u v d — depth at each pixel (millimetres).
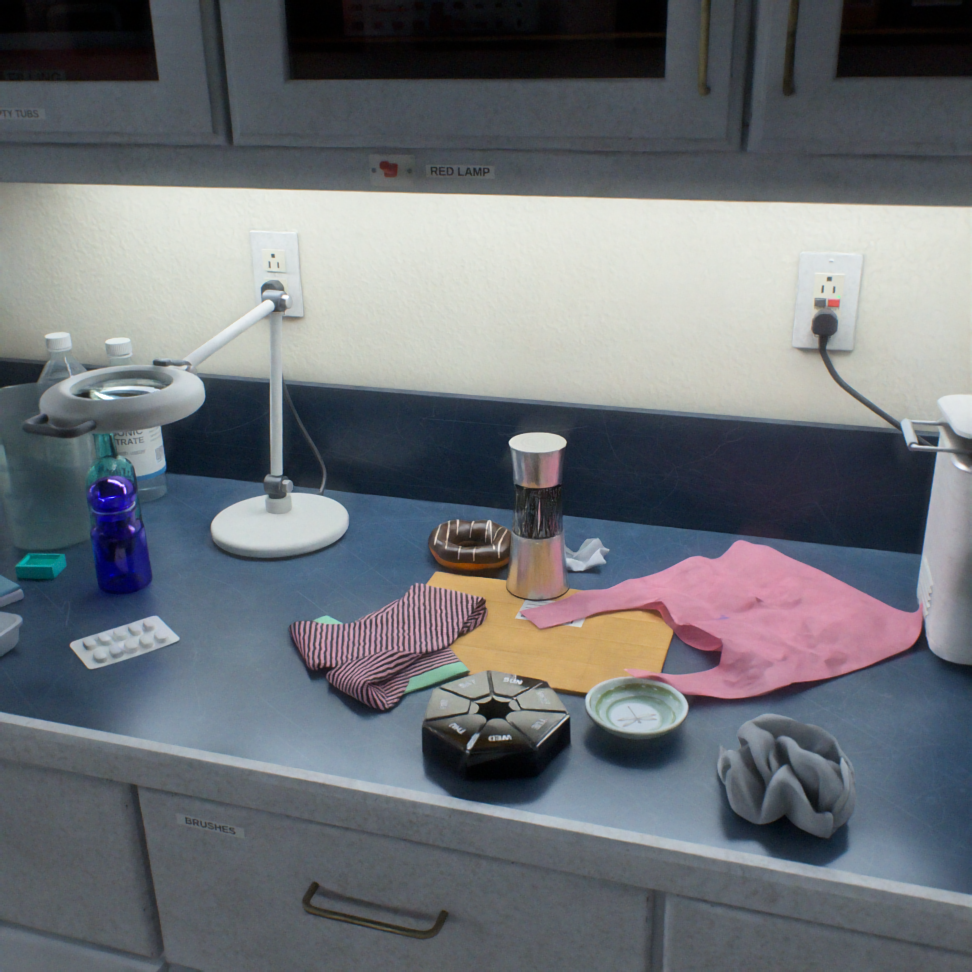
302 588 1330
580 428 1457
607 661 1158
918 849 895
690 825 926
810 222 1295
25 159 1231
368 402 1537
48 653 1202
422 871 1003
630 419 1431
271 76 1089
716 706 1086
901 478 1355
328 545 1439
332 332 1536
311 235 1491
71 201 1583
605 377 1441
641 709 1069
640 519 1479
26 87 1174
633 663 1154
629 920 952
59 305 1656
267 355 1581
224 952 1126
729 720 1064
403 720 1074
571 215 1376
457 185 1095
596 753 1020
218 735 1056
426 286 1469
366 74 1358
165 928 1140
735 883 886
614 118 1006
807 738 972
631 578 1338
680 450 1427
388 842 1004
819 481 1387
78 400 1107
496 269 1431
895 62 1202
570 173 1057
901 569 1347
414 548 1426
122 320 1632
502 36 1057
